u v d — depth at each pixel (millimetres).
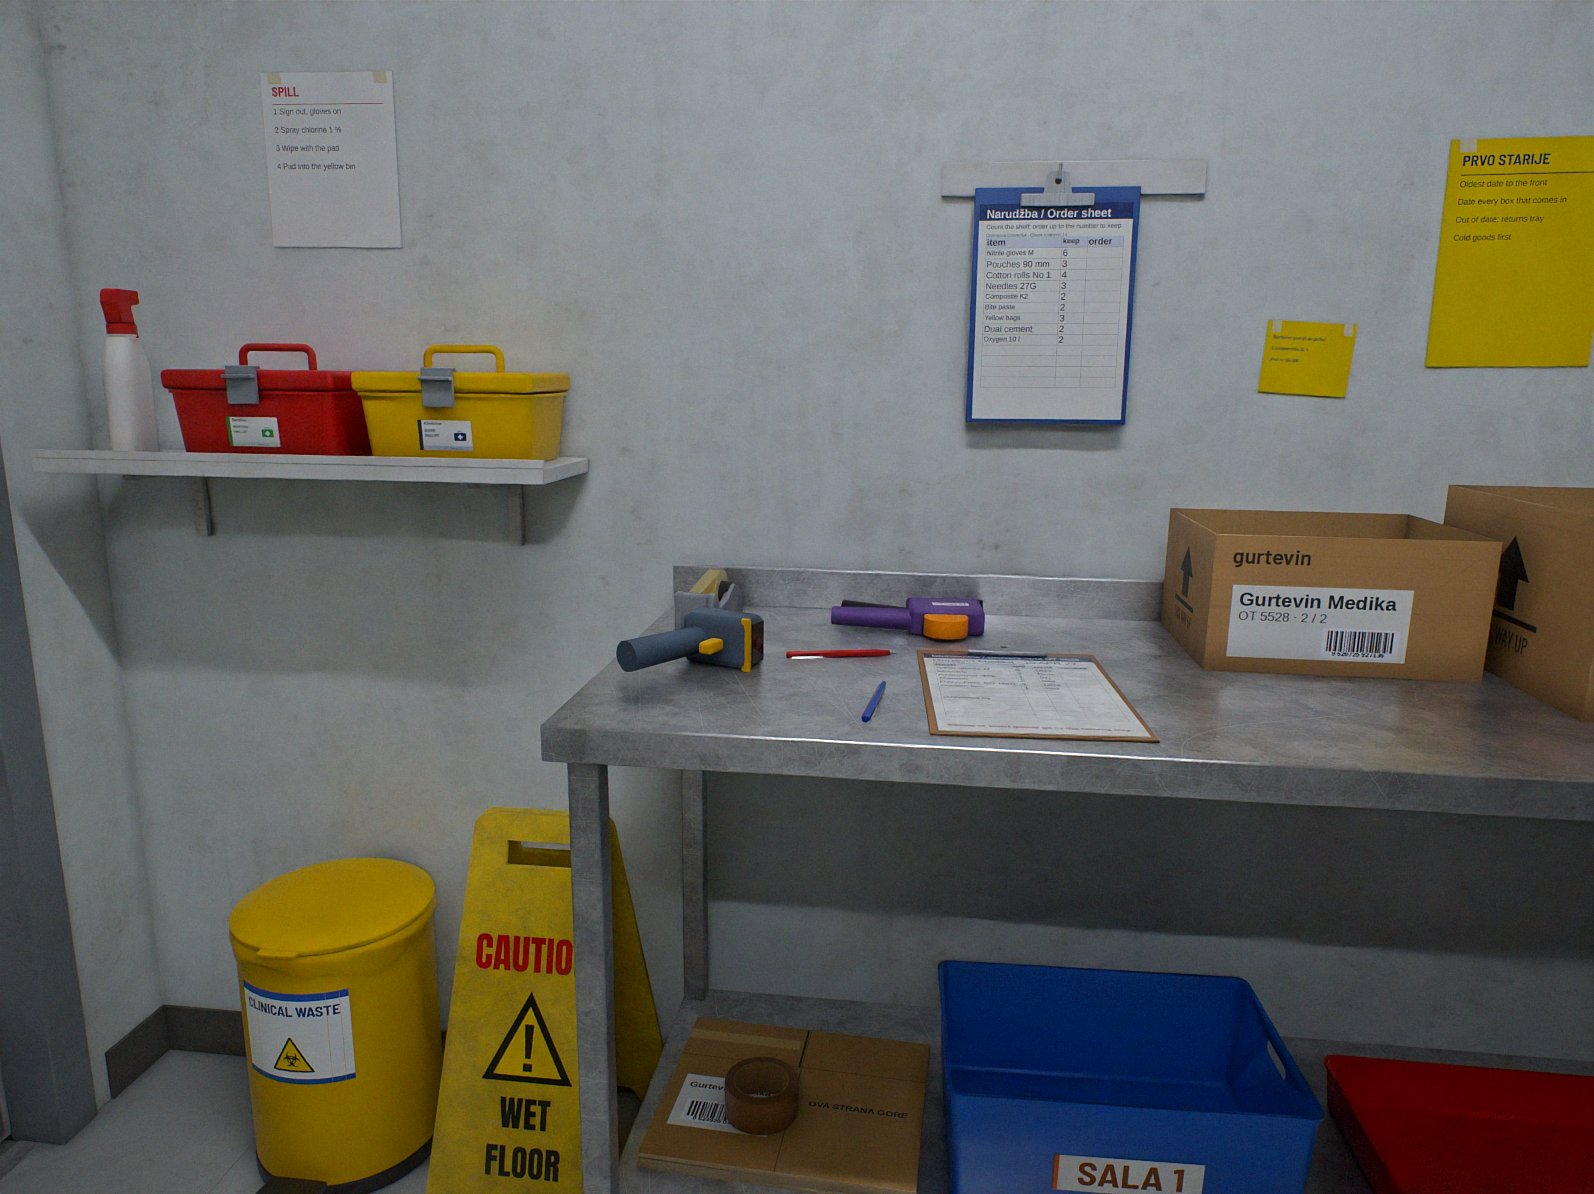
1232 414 1525
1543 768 992
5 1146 1737
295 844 1868
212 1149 1735
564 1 1523
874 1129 1420
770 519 1641
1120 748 1033
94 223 1680
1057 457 1568
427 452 1503
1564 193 1413
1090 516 1580
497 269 1615
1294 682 1260
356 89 1584
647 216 1571
